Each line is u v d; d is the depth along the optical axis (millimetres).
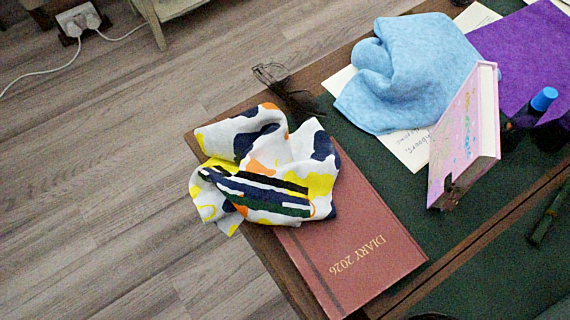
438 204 559
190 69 1669
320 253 524
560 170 604
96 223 1360
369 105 643
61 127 1534
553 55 704
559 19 739
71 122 1545
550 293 521
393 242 532
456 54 658
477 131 430
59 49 1714
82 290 1259
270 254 542
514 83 675
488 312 509
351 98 643
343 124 638
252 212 508
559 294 520
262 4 1848
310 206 529
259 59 1697
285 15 1817
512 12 756
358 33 1769
